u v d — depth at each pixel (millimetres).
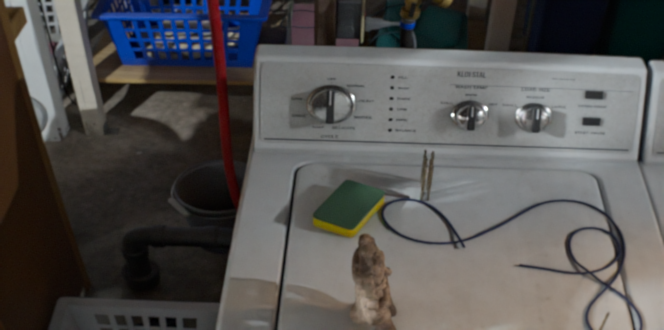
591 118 1553
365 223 1446
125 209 2734
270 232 1439
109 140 3002
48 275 2122
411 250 1405
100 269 2533
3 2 1754
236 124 3078
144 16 2743
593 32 2906
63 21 2654
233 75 2918
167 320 2360
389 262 1384
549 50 2978
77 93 2874
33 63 2740
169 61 2942
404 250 1405
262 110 1571
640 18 2851
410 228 1444
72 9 2619
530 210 1481
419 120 1568
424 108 1562
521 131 1568
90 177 2850
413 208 1482
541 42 2955
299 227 1445
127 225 2679
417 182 1533
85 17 3390
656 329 1281
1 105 1788
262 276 1363
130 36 3035
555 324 1286
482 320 1293
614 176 1557
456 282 1352
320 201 1493
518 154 1581
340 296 1328
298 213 1471
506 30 2626
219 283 2501
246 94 3218
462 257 1394
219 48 1792
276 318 1309
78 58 2763
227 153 2022
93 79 2854
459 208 1483
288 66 1548
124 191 2800
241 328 1282
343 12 1761
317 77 1552
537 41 2973
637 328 1287
